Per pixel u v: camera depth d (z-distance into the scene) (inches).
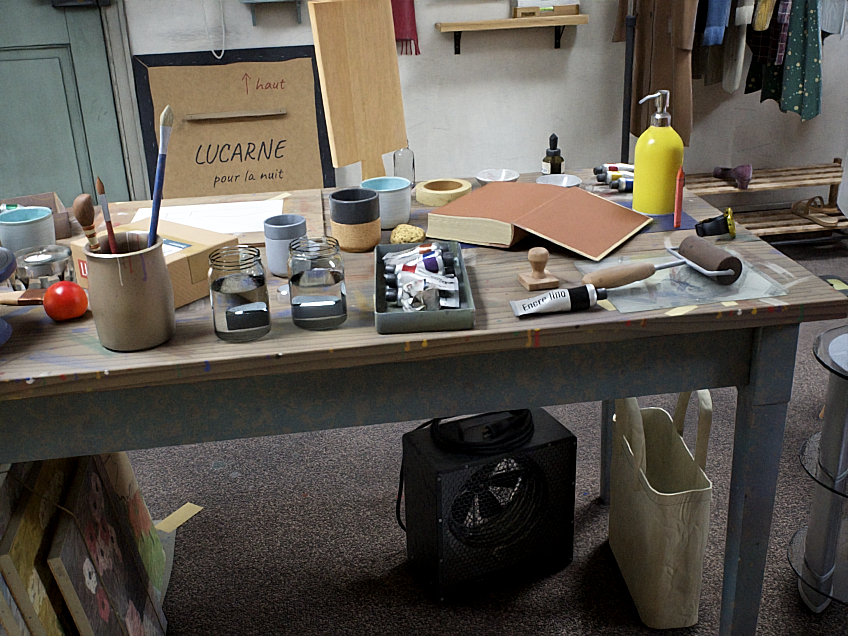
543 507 78.11
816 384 106.15
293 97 133.90
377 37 66.44
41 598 56.14
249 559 81.50
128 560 68.64
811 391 104.73
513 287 54.94
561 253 59.81
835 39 143.59
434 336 49.22
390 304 53.15
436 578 74.74
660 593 70.77
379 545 82.61
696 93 143.58
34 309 54.56
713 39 120.97
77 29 127.76
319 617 74.58
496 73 138.09
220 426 51.48
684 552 69.49
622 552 76.97
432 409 52.98
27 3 125.71
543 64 138.59
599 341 50.52
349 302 53.79
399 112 69.26
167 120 47.68
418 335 49.41
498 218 60.48
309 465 94.73
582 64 139.42
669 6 124.12
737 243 60.30
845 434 67.18
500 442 74.28
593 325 50.10
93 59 129.45
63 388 47.13
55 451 50.62
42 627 55.32
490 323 50.46
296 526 85.56
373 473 92.99
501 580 77.05
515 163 143.55
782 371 54.55
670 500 67.53
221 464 95.50
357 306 53.22
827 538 70.42
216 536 84.64
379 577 78.71
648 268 53.22
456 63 136.72
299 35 132.17
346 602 76.06
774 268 56.16
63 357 48.55
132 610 66.73
